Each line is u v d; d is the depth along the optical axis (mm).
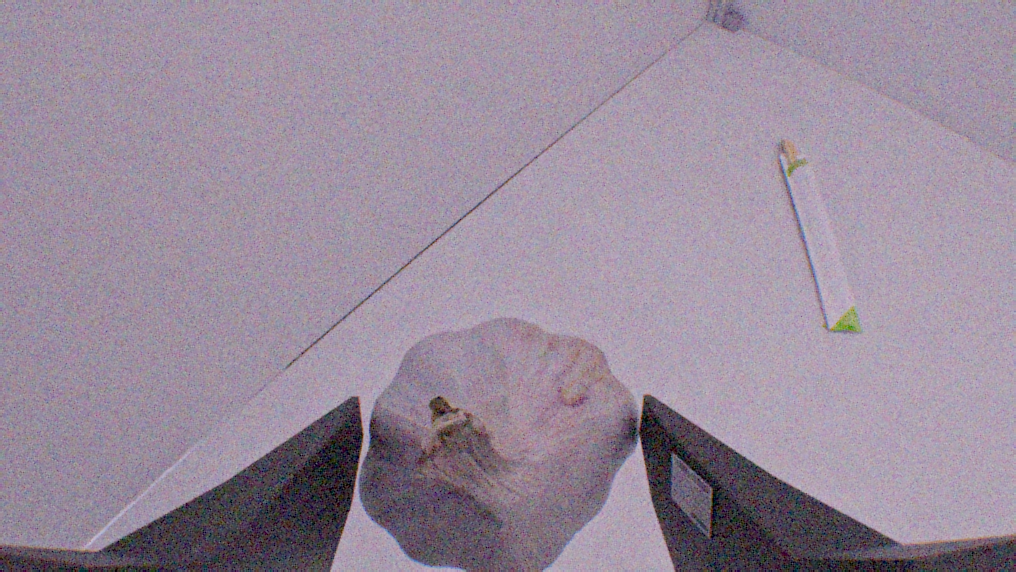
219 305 330
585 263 466
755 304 443
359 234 400
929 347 418
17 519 276
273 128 296
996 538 54
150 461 346
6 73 179
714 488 88
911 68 572
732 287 452
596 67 537
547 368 117
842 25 597
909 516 343
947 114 574
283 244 347
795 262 467
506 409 109
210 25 238
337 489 106
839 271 456
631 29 550
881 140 563
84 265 247
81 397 280
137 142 239
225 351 354
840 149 552
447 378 115
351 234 393
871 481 358
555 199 508
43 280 233
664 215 497
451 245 477
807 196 498
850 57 614
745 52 651
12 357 236
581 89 537
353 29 302
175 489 357
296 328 399
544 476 105
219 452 373
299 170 326
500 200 507
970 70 527
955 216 501
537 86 476
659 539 342
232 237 313
